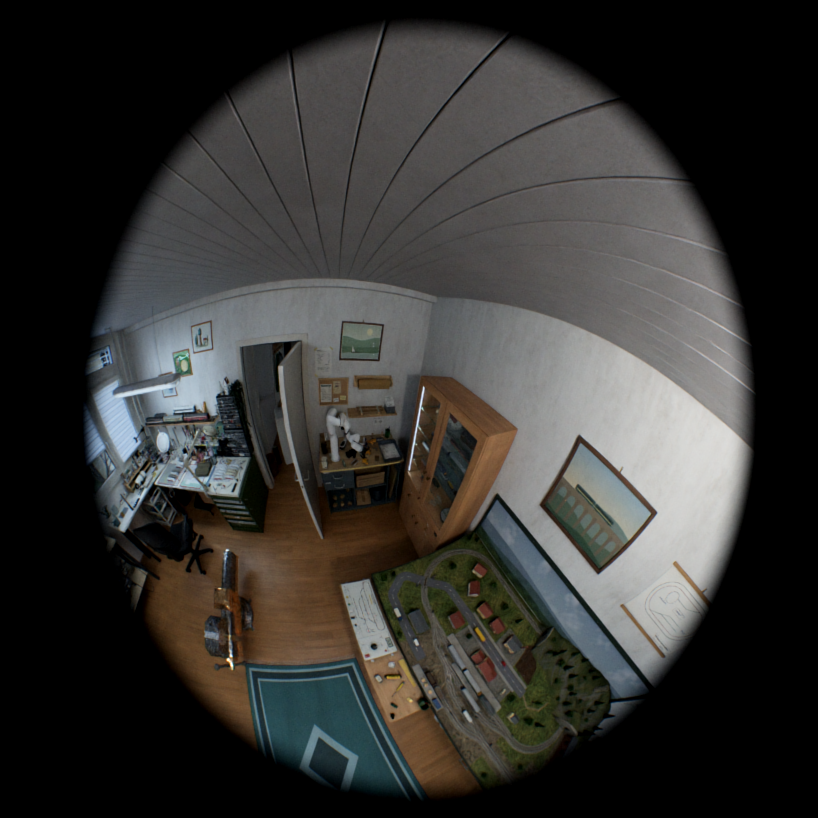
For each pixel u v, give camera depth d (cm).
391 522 233.0
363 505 237.2
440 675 39.8
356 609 77.0
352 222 36.4
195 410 90.2
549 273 36.9
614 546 35.8
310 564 141.6
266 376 247.8
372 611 79.2
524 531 101.5
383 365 221.1
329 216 30.2
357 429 241.3
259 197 10.7
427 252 60.8
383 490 258.0
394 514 246.0
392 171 15.9
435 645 60.3
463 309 162.1
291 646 48.6
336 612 105.4
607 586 29.1
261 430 220.6
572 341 72.7
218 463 115.7
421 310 211.3
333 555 164.9
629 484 36.7
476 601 91.7
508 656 44.7
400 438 283.2
